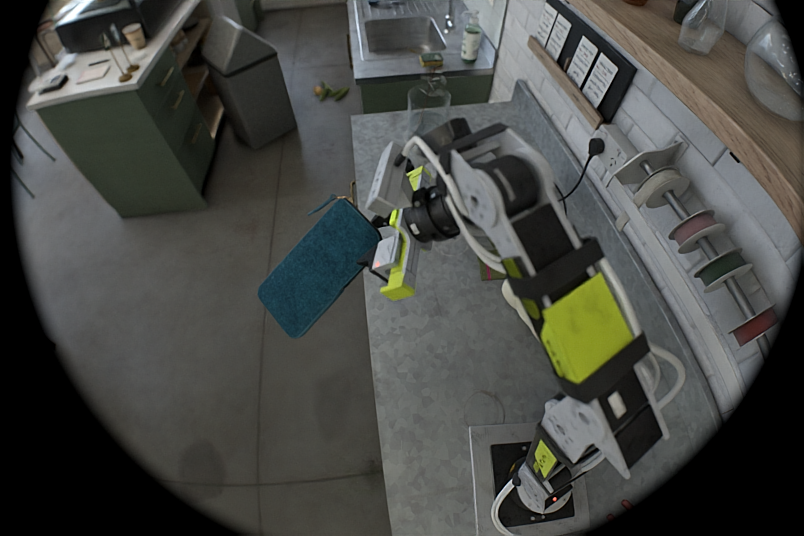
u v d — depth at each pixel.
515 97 1.312
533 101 1.188
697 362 0.611
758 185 0.483
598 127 0.843
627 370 0.270
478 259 0.879
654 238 0.573
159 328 1.579
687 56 0.425
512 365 0.715
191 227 1.992
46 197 2.107
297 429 1.328
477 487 0.555
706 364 0.594
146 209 2.008
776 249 0.454
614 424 0.259
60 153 2.413
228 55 1.942
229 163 2.354
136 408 1.317
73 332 1.509
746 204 0.509
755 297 0.490
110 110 1.491
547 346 0.285
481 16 1.593
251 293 1.730
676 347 0.649
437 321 0.780
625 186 0.817
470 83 1.570
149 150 1.701
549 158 1.117
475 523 0.522
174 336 1.559
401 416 0.649
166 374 1.437
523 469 0.471
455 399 0.671
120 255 1.842
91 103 1.442
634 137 0.766
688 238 0.524
